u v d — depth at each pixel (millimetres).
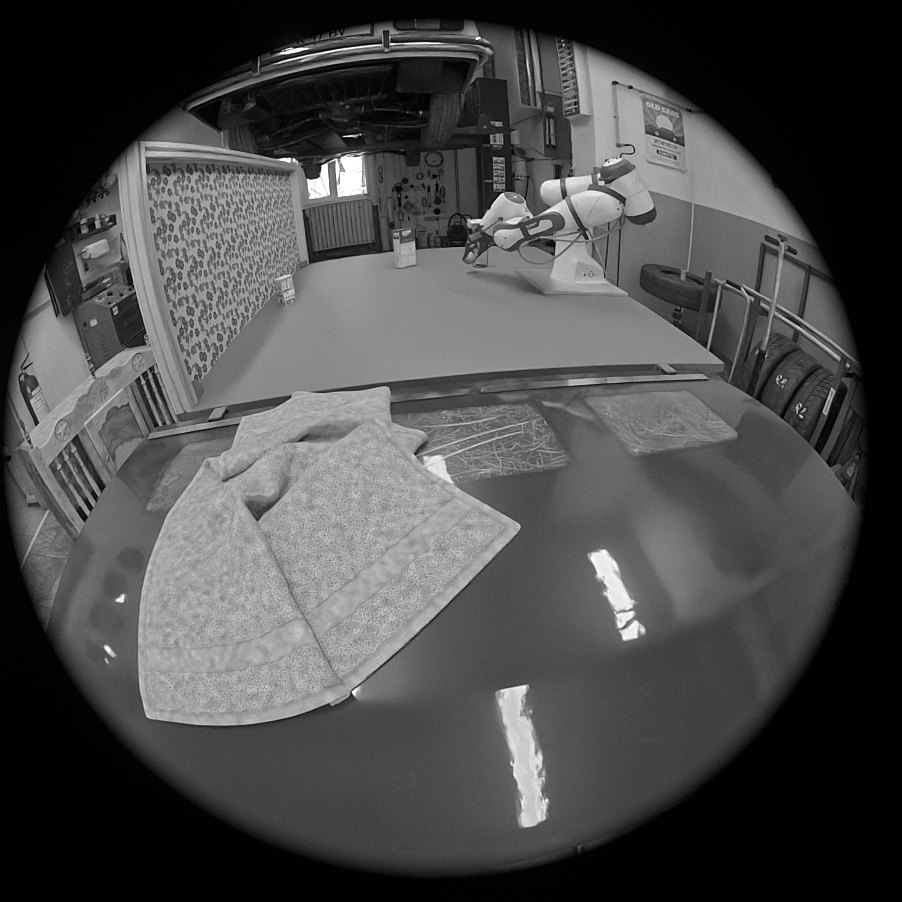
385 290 1256
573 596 289
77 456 1091
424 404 550
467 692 237
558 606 283
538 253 1792
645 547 316
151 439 533
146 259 490
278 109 1455
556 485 388
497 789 183
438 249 1903
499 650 260
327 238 6217
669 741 185
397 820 166
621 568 303
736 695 195
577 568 309
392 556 326
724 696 199
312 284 1454
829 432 1234
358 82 1335
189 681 224
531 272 1360
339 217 5997
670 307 2683
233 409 717
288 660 244
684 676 223
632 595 282
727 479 370
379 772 195
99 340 1845
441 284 1278
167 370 638
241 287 1066
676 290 1923
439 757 204
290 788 178
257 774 182
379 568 317
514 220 1042
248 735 206
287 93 1290
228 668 239
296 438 439
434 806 175
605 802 161
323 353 859
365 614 283
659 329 941
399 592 298
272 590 279
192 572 307
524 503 371
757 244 1591
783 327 1599
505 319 971
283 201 1468
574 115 1812
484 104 2820
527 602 289
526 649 259
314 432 461
